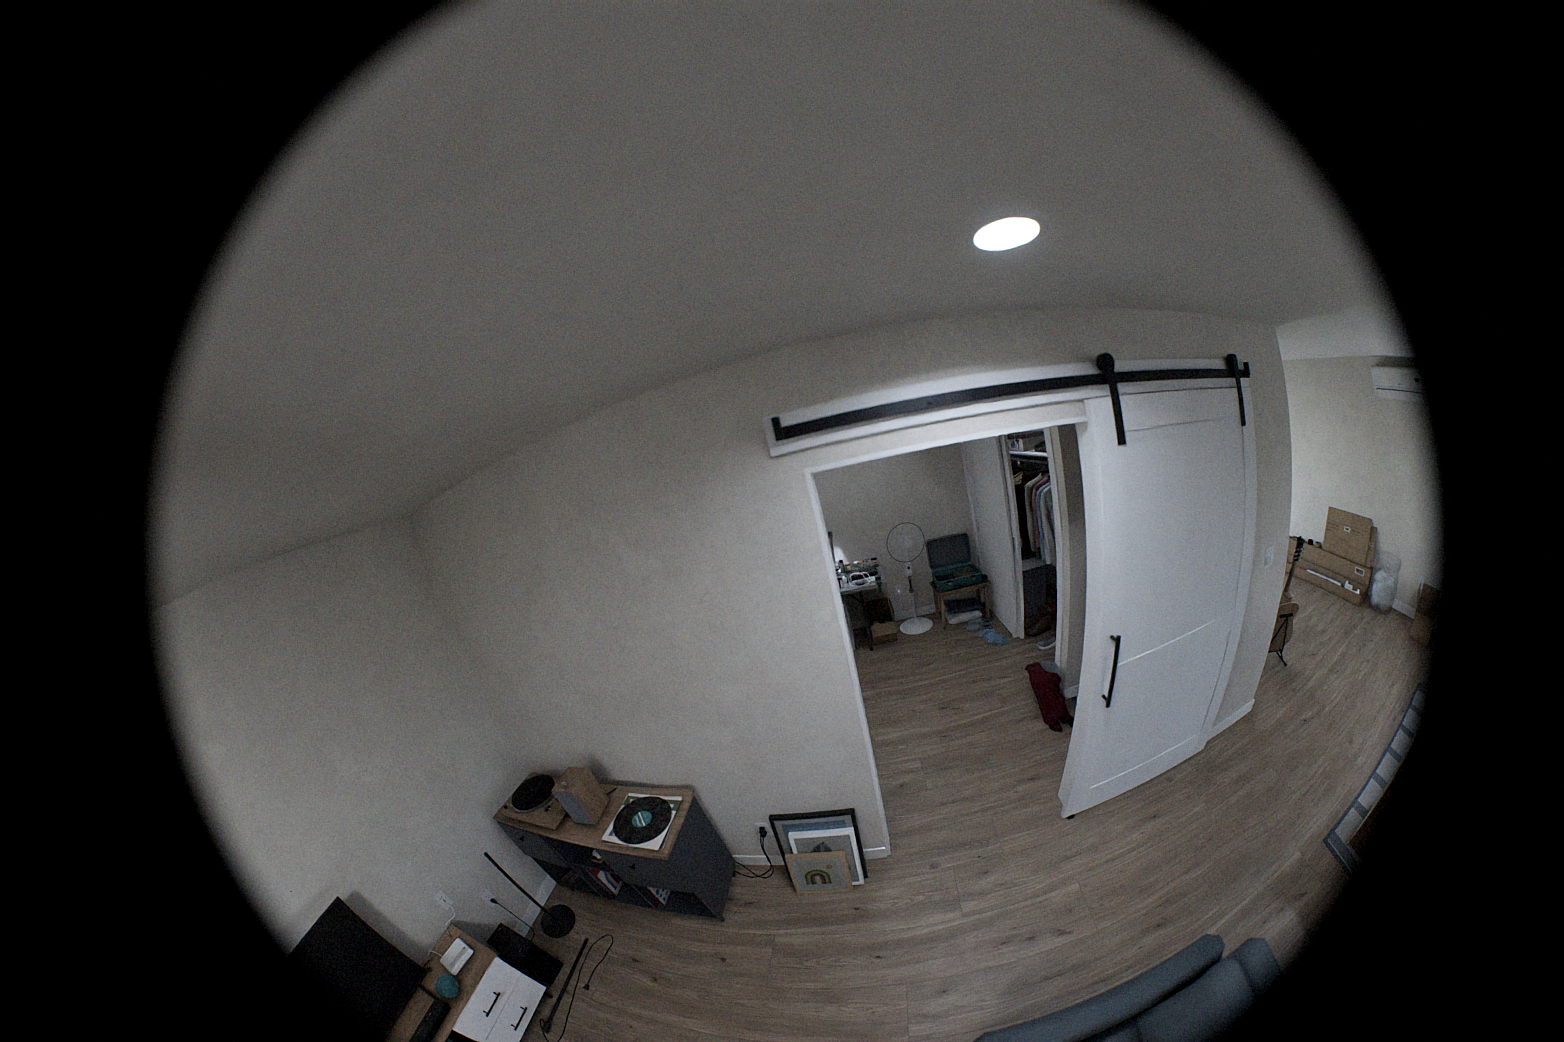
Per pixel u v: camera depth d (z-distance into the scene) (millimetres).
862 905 1388
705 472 1242
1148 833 1074
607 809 1465
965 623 3909
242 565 408
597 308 529
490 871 1232
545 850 1346
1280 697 1099
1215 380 885
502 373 604
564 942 1176
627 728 1575
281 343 127
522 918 1218
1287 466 884
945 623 3899
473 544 1428
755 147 263
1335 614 1077
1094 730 1289
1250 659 1167
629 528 1319
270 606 560
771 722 1470
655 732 1558
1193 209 248
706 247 455
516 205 225
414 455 756
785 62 148
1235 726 1234
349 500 731
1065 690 2306
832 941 1214
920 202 406
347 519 880
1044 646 2982
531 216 253
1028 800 1680
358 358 274
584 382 873
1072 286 757
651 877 1248
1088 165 251
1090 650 1322
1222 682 1164
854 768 1498
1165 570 1091
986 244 537
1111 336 958
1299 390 1483
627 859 1224
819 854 1525
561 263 365
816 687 1405
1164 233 365
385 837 759
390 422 505
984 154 280
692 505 1275
